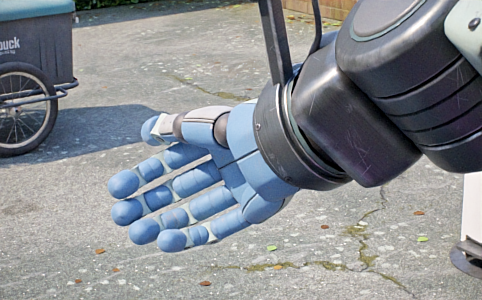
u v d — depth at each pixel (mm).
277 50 461
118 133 4297
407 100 405
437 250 3050
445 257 2999
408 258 2997
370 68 399
